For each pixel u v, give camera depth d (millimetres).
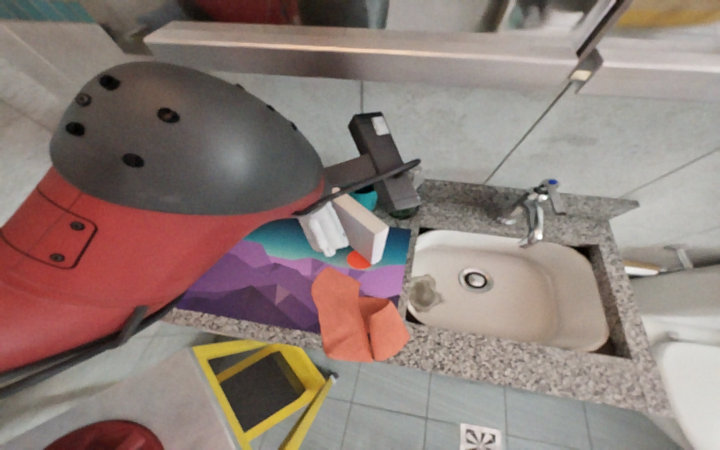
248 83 377
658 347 758
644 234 606
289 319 444
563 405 1012
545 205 529
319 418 1008
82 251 97
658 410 363
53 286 100
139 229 99
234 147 91
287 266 500
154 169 85
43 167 482
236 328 439
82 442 340
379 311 422
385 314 422
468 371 395
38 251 96
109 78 80
